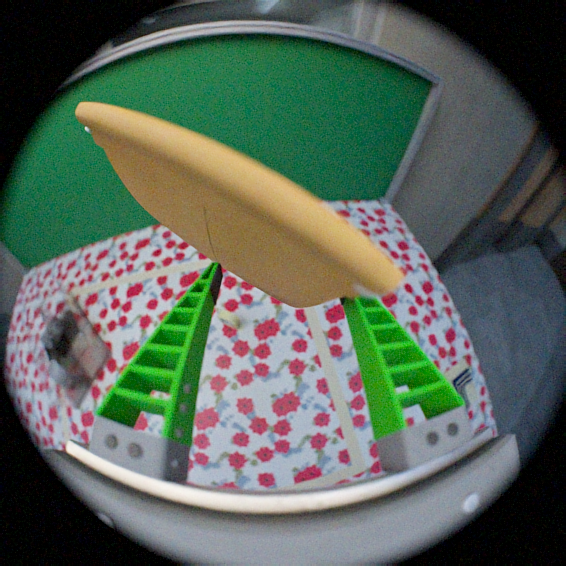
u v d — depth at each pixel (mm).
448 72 336
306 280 71
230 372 449
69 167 323
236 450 355
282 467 343
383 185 785
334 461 356
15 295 597
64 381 280
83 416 302
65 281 495
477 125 529
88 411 316
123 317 476
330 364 481
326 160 634
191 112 384
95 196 453
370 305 86
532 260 2604
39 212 351
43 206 349
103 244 598
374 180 752
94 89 197
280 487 314
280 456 357
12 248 343
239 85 359
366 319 73
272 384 445
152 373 50
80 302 470
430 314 580
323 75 369
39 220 371
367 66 343
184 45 217
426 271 673
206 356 461
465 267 1982
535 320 1706
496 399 1150
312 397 437
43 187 303
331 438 386
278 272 77
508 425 973
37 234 402
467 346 527
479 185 913
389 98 438
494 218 1095
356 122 516
